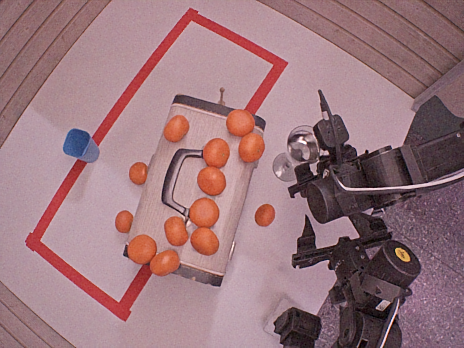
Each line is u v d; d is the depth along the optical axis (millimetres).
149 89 863
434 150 398
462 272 1541
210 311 767
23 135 839
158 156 641
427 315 1503
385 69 847
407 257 382
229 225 619
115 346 748
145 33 894
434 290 1526
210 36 893
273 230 802
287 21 905
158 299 770
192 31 895
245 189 640
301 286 779
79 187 815
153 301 769
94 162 827
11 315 664
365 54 848
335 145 475
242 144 601
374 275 386
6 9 591
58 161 827
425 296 1521
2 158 827
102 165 826
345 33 825
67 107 853
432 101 1379
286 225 804
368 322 354
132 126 844
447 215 1597
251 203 813
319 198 458
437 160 396
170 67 874
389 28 708
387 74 859
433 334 1483
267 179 823
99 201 810
